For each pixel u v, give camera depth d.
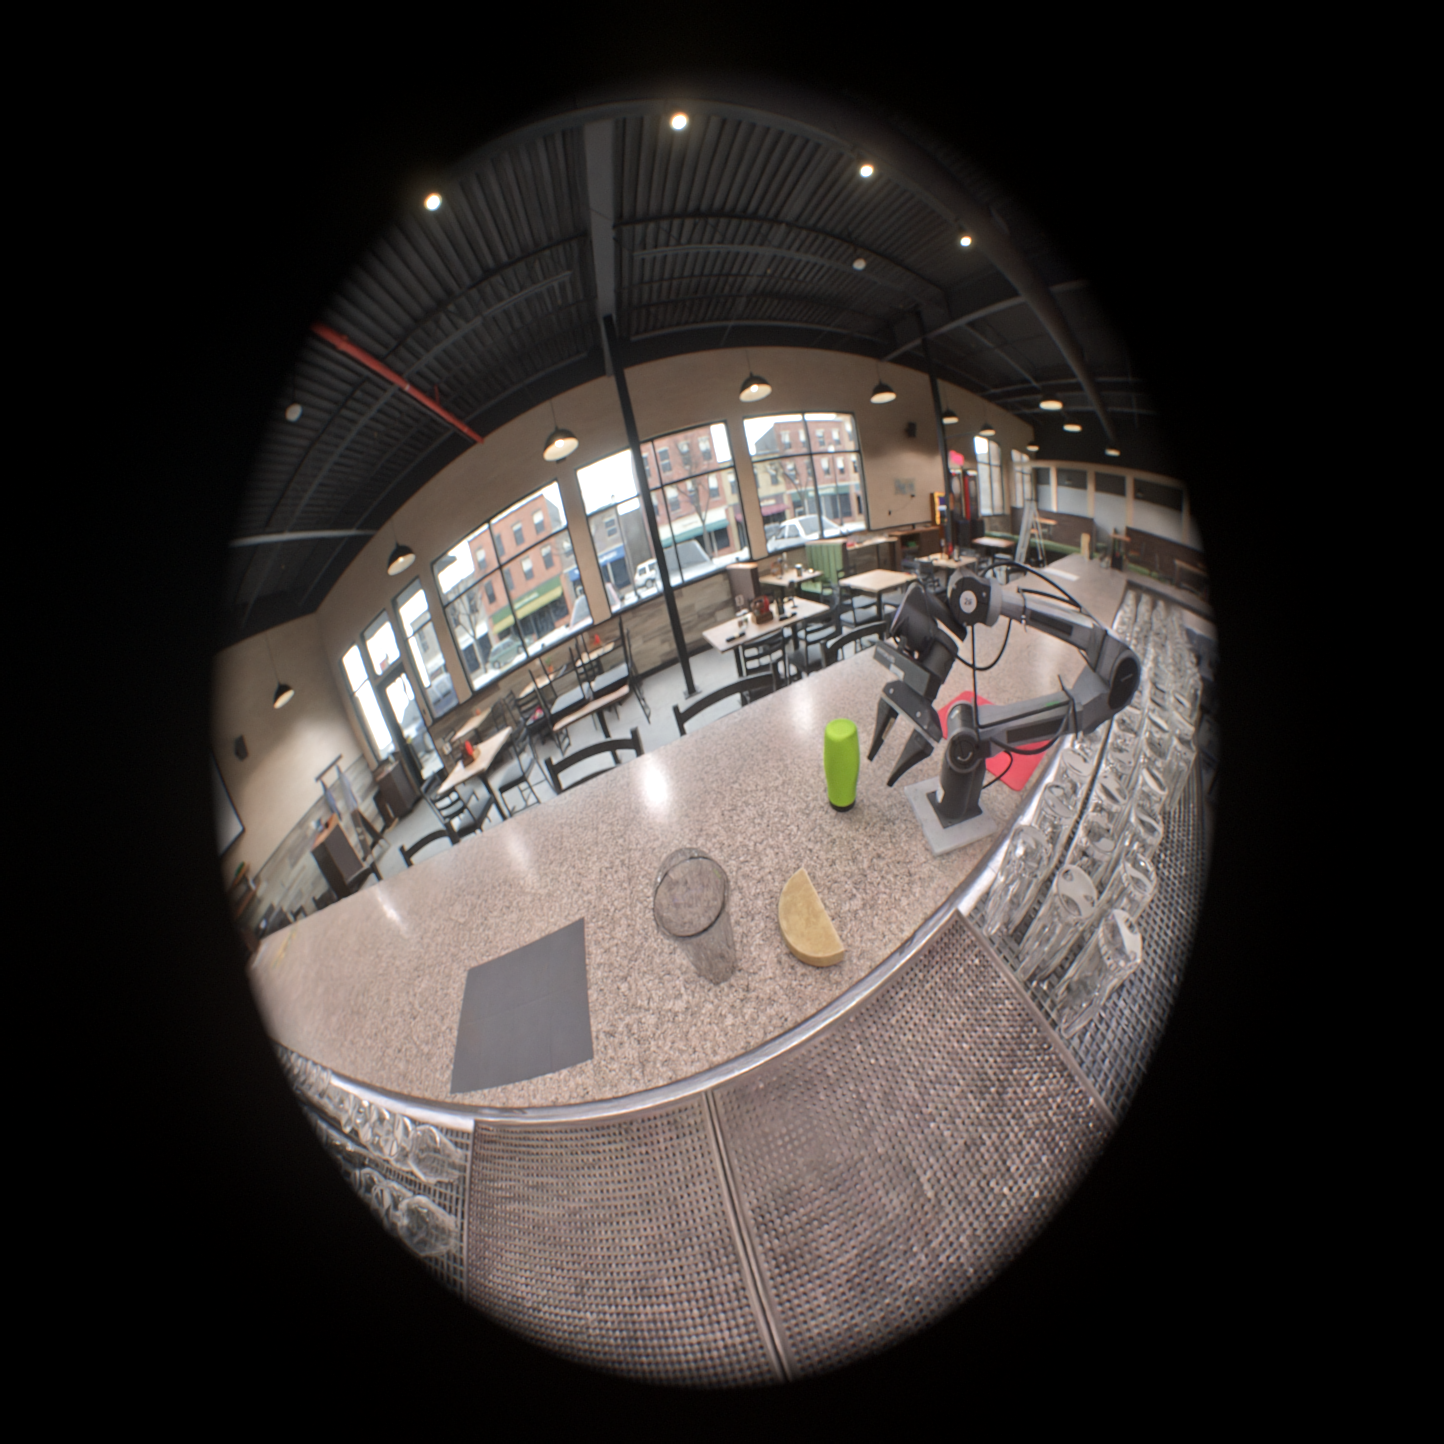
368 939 0.489
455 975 0.422
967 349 3.616
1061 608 0.215
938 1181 0.119
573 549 4.328
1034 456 6.361
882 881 0.412
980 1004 0.239
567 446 2.696
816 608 2.875
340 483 1.605
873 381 4.482
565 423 3.574
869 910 0.386
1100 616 0.661
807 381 4.275
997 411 5.322
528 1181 0.180
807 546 5.266
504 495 3.632
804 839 0.529
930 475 5.550
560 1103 0.259
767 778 0.688
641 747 1.135
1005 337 2.525
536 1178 0.189
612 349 2.421
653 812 0.709
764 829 0.577
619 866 0.601
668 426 4.068
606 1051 0.320
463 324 1.482
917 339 3.197
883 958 0.326
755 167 0.952
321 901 0.784
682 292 2.725
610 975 0.415
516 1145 0.218
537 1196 0.167
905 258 1.833
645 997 0.379
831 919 0.399
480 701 4.505
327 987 0.302
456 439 2.972
